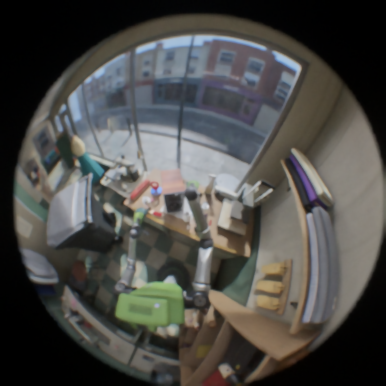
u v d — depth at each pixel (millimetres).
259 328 198
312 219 296
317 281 145
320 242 207
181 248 1682
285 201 731
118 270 1220
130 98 641
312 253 228
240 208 945
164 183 829
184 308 349
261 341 103
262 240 865
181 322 281
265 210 1021
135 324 137
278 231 696
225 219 1028
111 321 596
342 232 170
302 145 522
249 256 951
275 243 672
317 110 247
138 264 1379
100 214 1078
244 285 757
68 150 1630
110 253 1329
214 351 181
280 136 576
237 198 1062
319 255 199
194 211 541
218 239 980
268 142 687
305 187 381
